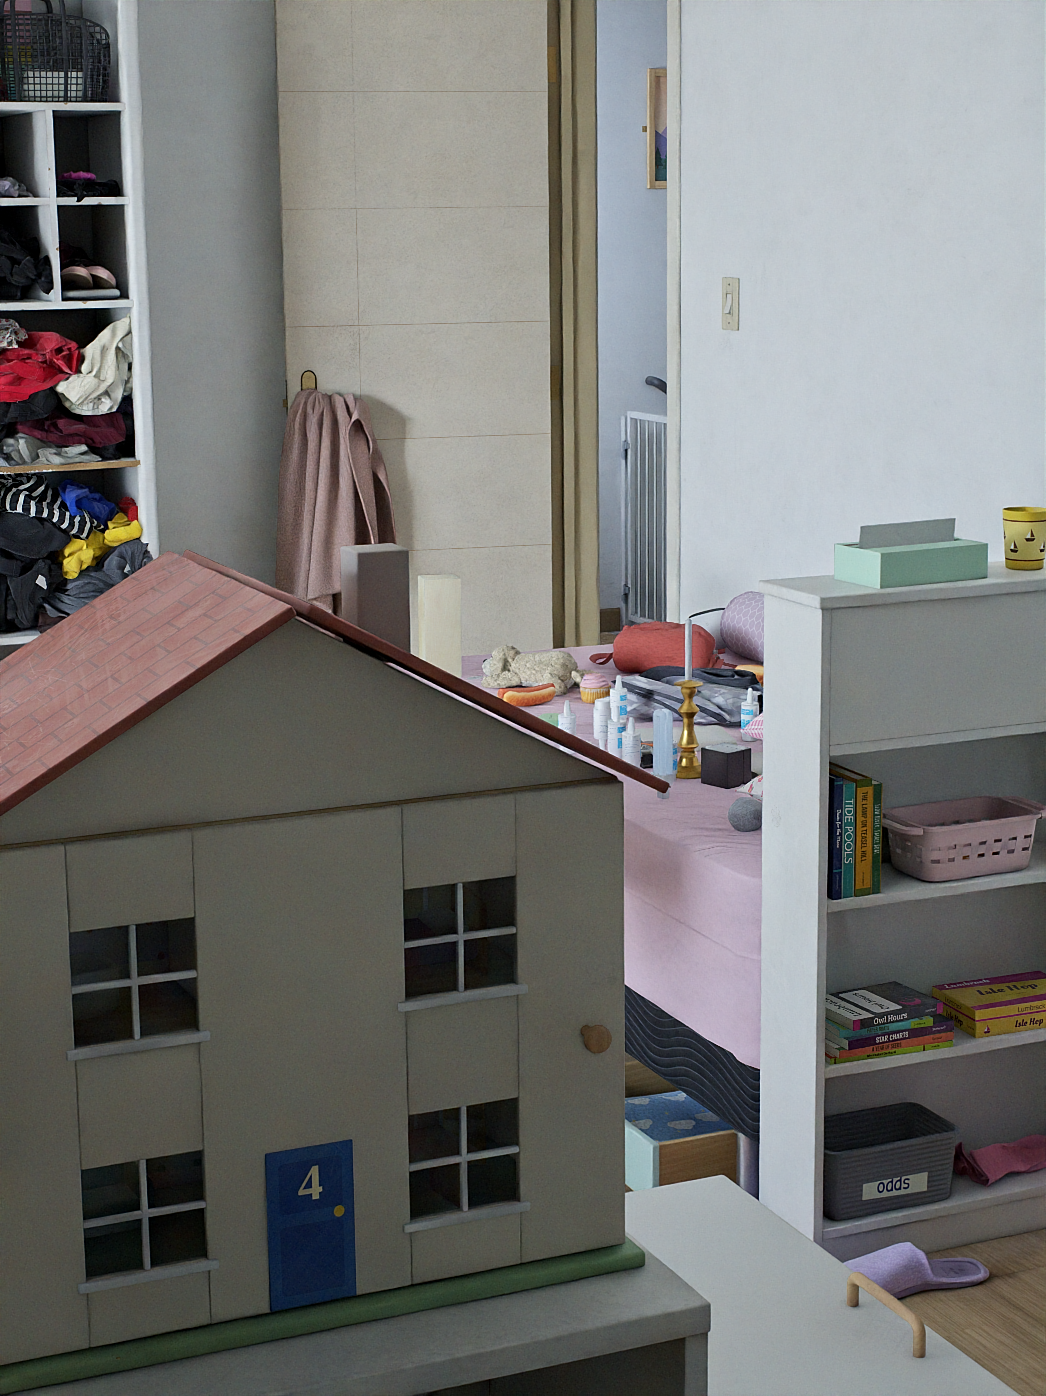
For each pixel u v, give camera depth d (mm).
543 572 6547
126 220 5699
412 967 1807
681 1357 1658
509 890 1826
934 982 3701
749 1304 2410
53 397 5679
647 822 3923
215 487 6395
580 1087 1671
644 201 8652
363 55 6173
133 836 1514
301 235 6221
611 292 8663
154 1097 1548
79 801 1503
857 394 5075
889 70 4855
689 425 5777
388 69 6195
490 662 5030
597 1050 1644
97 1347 1567
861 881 3444
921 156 4778
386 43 6181
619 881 1655
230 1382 1544
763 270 5388
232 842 1538
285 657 1540
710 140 5557
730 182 5489
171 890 1527
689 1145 3783
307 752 1558
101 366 5716
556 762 1630
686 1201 2660
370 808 1577
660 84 8589
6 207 6026
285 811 1559
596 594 6663
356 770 1573
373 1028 1600
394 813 1579
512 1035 1643
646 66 8563
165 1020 1696
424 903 1867
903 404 4917
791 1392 2231
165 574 1705
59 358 5667
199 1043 1555
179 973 1541
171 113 6175
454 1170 1776
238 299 6330
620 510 8831
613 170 8583
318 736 1559
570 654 4961
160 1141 1555
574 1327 1614
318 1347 1590
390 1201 1628
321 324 6276
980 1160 3679
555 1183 1677
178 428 6328
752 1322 2371
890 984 3639
